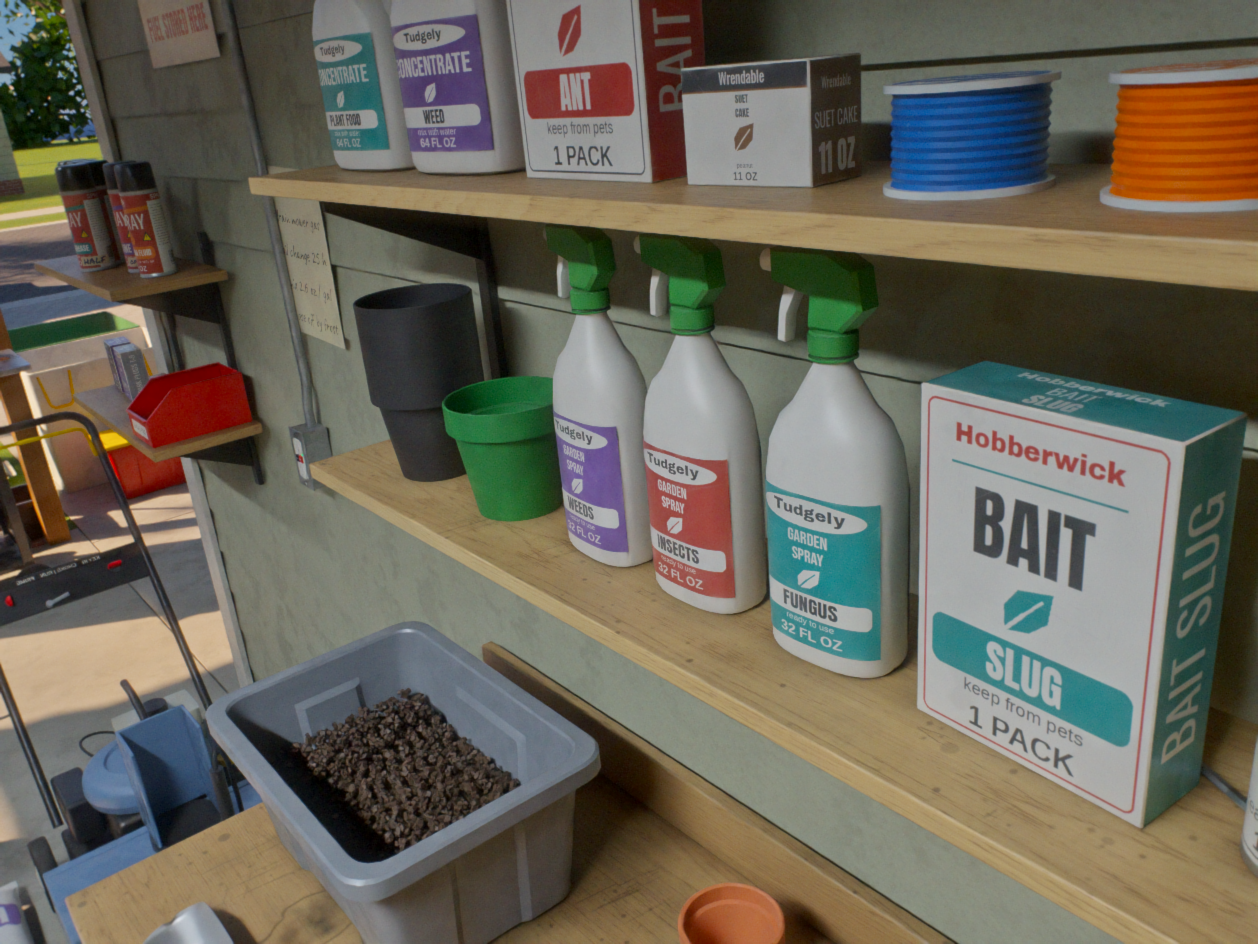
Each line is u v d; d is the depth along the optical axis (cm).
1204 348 64.4
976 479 61.7
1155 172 47.4
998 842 59.2
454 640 169.4
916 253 51.5
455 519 109.1
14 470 564.2
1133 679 56.7
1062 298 70.8
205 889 122.0
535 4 79.9
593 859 120.9
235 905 119.2
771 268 71.1
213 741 258.1
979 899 94.2
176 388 197.2
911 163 57.3
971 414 60.6
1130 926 53.6
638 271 104.5
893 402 84.9
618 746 129.5
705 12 87.5
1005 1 67.3
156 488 513.6
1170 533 52.5
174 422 198.4
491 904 108.2
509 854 107.3
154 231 191.3
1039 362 73.0
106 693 340.6
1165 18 60.2
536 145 85.1
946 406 62.0
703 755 121.9
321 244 160.9
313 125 153.0
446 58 89.8
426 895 100.7
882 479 69.6
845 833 106.0
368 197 95.5
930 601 67.5
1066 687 60.5
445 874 101.4
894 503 70.6
